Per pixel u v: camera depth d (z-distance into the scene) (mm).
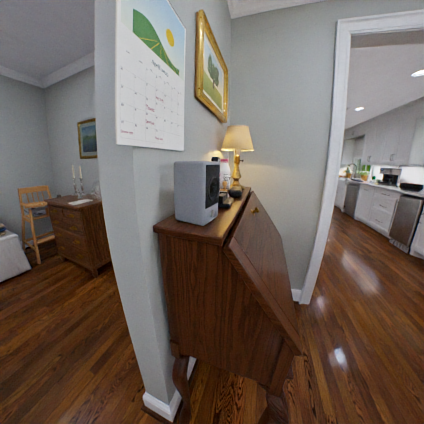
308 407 616
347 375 726
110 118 343
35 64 1501
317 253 1154
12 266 1327
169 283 444
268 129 1126
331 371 754
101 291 1344
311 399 644
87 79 1606
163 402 572
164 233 386
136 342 510
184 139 560
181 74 472
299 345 354
